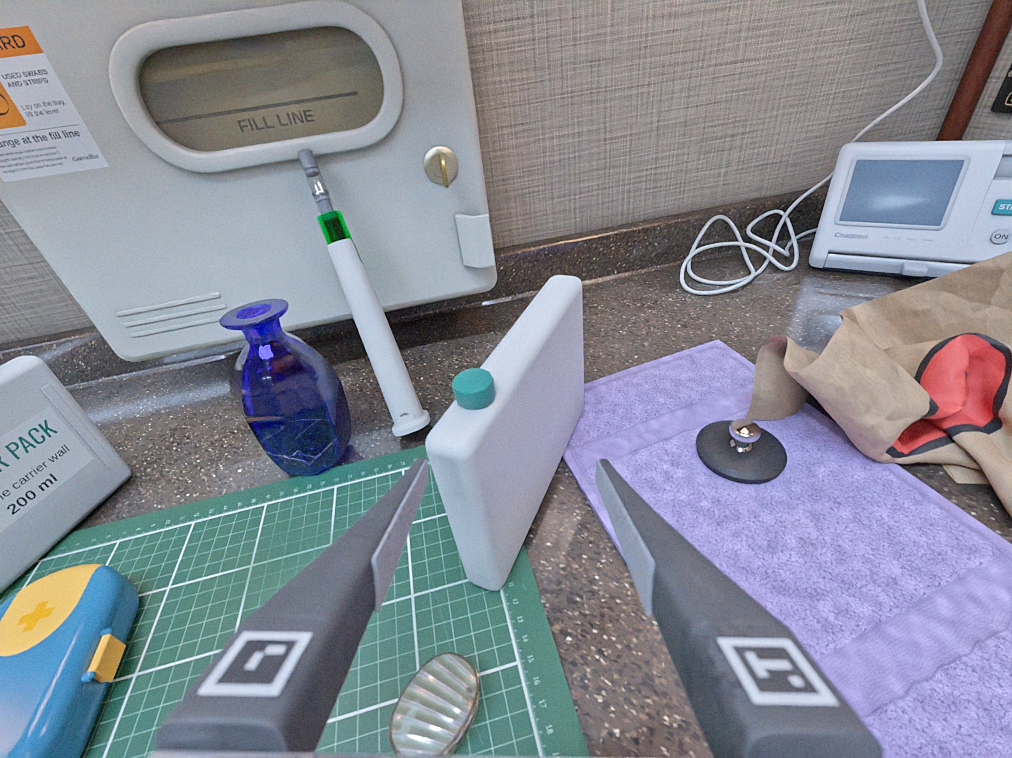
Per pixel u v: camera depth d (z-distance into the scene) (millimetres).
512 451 231
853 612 226
